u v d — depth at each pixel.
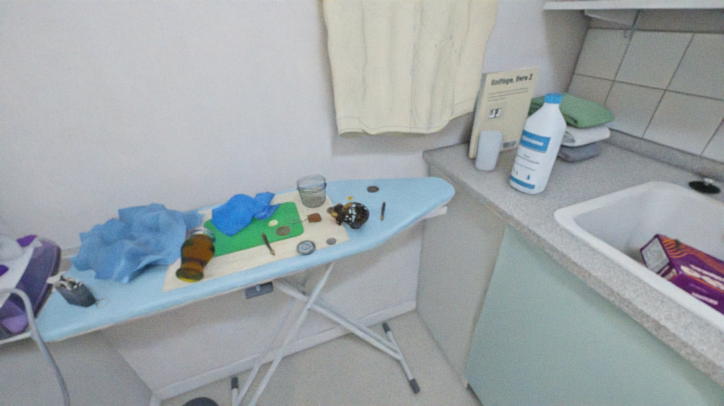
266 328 1.244
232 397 1.211
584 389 0.652
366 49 0.717
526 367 0.814
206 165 0.828
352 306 1.370
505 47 0.969
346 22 0.651
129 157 0.753
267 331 1.255
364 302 1.386
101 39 0.625
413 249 1.317
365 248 0.693
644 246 0.776
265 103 0.801
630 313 0.512
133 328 1.015
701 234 0.746
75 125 0.683
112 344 1.018
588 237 0.635
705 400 0.451
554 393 0.738
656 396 0.516
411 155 1.056
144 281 0.616
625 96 0.978
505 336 0.870
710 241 0.732
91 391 0.876
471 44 0.785
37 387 0.710
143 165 0.773
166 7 0.636
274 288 1.147
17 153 0.672
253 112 0.801
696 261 0.667
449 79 0.829
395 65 0.757
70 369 0.819
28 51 0.597
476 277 0.977
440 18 0.725
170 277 0.622
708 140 0.819
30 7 0.569
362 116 0.789
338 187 0.907
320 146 0.918
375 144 0.982
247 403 1.208
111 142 0.723
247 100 0.782
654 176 0.848
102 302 0.575
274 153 0.879
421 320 1.493
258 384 1.268
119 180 0.771
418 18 0.704
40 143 0.677
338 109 0.753
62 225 0.778
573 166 0.917
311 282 1.200
